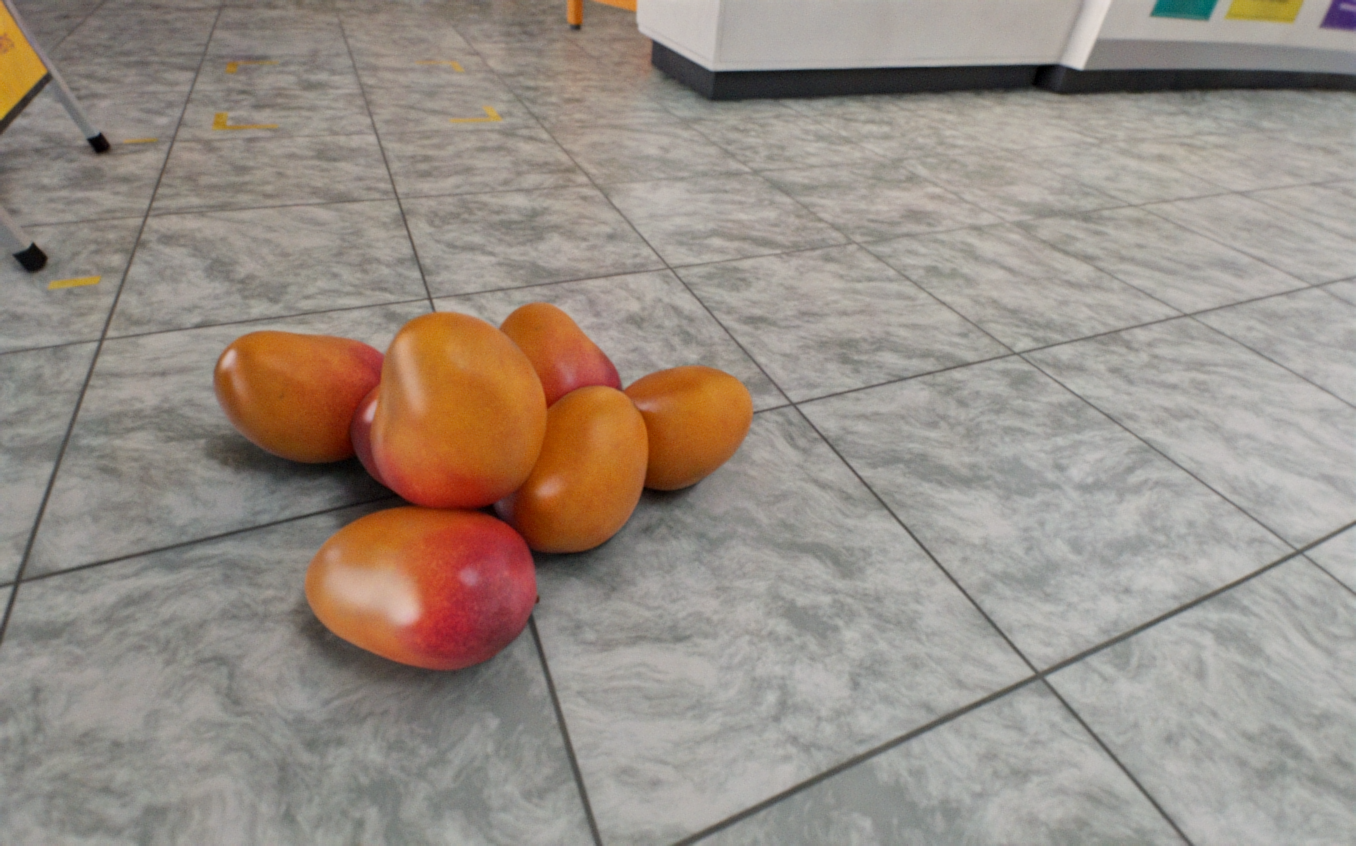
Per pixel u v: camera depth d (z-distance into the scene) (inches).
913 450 26.53
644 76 72.83
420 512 17.02
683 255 38.91
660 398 20.87
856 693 18.27
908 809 16.09
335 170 44.75
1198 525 24.47
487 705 17.24
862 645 19.44
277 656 17.89
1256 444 28.62
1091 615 20.95
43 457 22.81
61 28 70.06
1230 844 15.97
